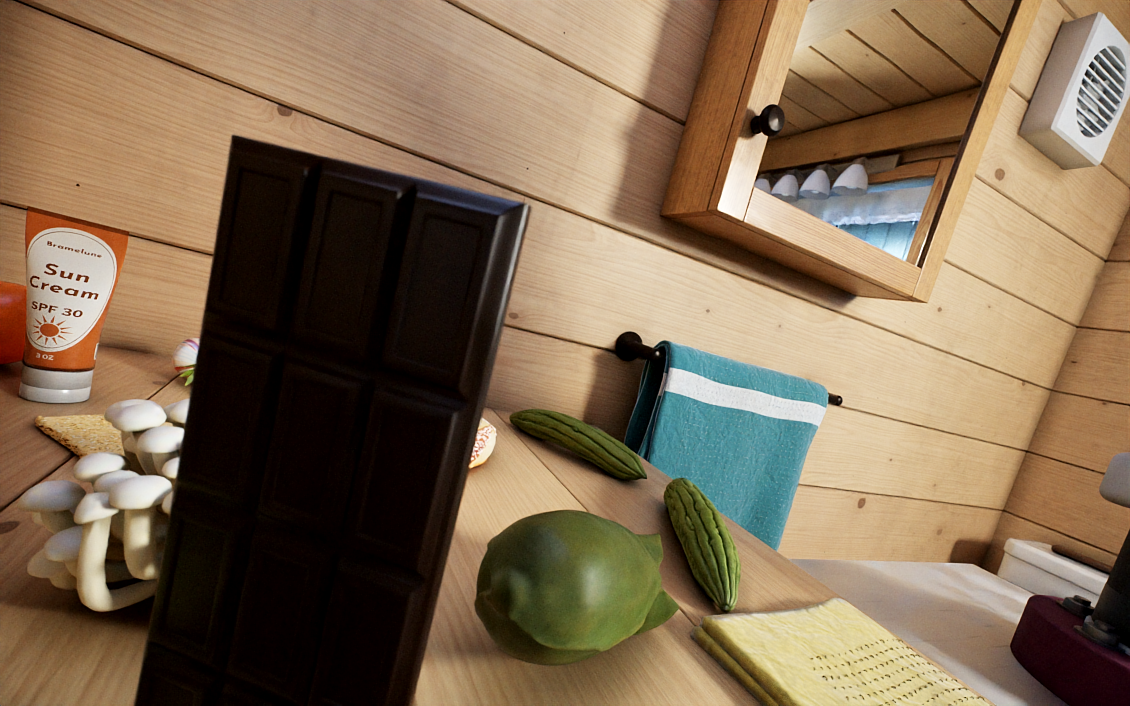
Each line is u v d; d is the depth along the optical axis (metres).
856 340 0.957
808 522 1.021
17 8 0.434
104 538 0.173
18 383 0.368
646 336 0.761
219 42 0.488
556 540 0.184
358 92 0.542
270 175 0.112
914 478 1.142
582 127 0.650
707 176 0.640
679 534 0.380
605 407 0.760
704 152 0.655
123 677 0.169
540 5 0.597
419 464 0.111
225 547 0.122
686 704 0.225
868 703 0.246
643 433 0.736
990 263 1.074
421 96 0.567
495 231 0.103
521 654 0.178
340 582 0.117
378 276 0.108
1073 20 0.972
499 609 0.173
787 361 0.894
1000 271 1.096
